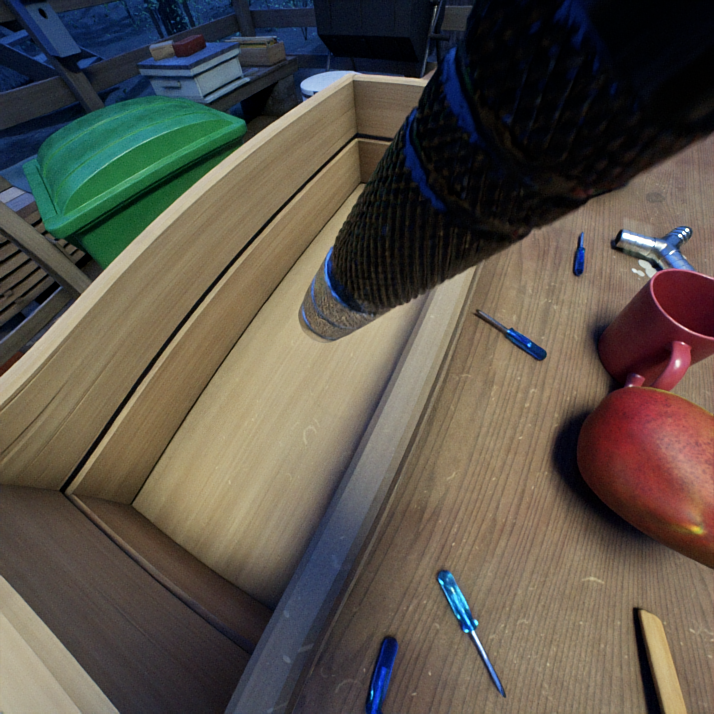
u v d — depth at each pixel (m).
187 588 0.166
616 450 0.200
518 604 0.217
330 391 0.293
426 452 0.290
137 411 0.231
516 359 0.329
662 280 0.264
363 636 0.216
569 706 0.186
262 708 0.078
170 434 0.274
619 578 0.217
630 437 0.194
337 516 0.106
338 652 0.211
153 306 0.218
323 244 0.392
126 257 0.188
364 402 0.285
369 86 0.331
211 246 0.250
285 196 0.313
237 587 0.214
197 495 0.253
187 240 0.226
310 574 0.096
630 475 0.190
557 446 0.278
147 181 0.656
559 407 0.297
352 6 1.459
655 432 0.184
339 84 0.318
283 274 0.362
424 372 0.131
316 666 0.207
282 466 0.262
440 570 0.237
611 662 0.195
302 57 2.518
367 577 0.239
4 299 1.377
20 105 1.614
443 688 0.195
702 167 0.492
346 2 1.457
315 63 2.515
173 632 0.121
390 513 0.265
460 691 0.193
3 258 1.321
